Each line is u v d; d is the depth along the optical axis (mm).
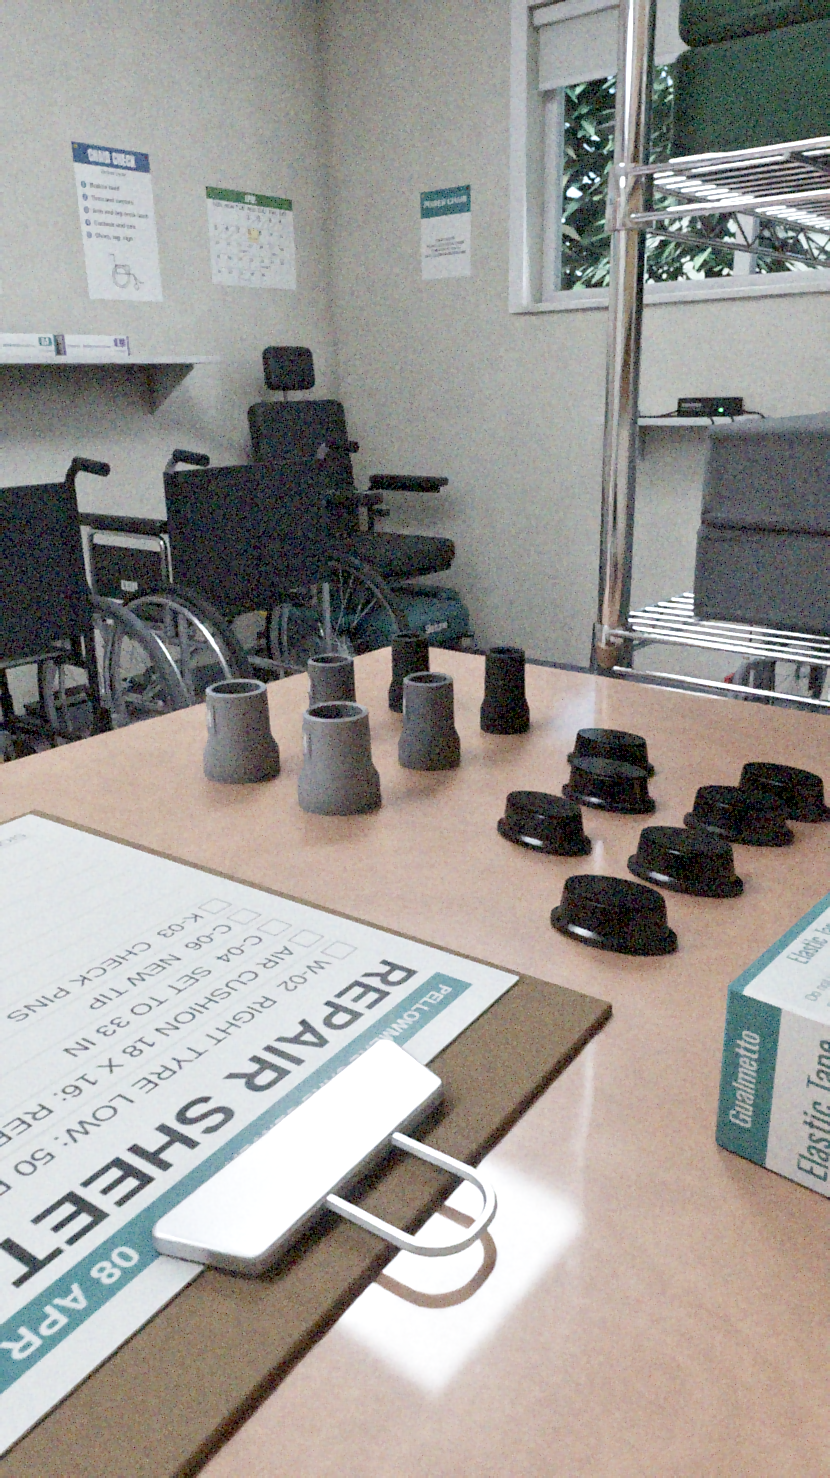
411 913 426
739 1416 217
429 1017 348
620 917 391
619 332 747
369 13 3575
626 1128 301
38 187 3038
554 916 413
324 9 3685
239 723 564
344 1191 271
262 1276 250
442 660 813
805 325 2947
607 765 532
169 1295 244
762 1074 276
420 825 511
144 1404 219
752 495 772
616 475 778
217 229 3538
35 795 561
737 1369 227
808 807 504
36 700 3348
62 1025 349
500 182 3428
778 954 290
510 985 365
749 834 480
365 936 400
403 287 3779
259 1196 265
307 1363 231
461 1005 354
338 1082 307
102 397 3325
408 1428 216
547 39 3239
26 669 3300
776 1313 241
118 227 3255
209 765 573
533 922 417
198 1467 209
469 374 3697
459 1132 296
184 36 3309
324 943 396
